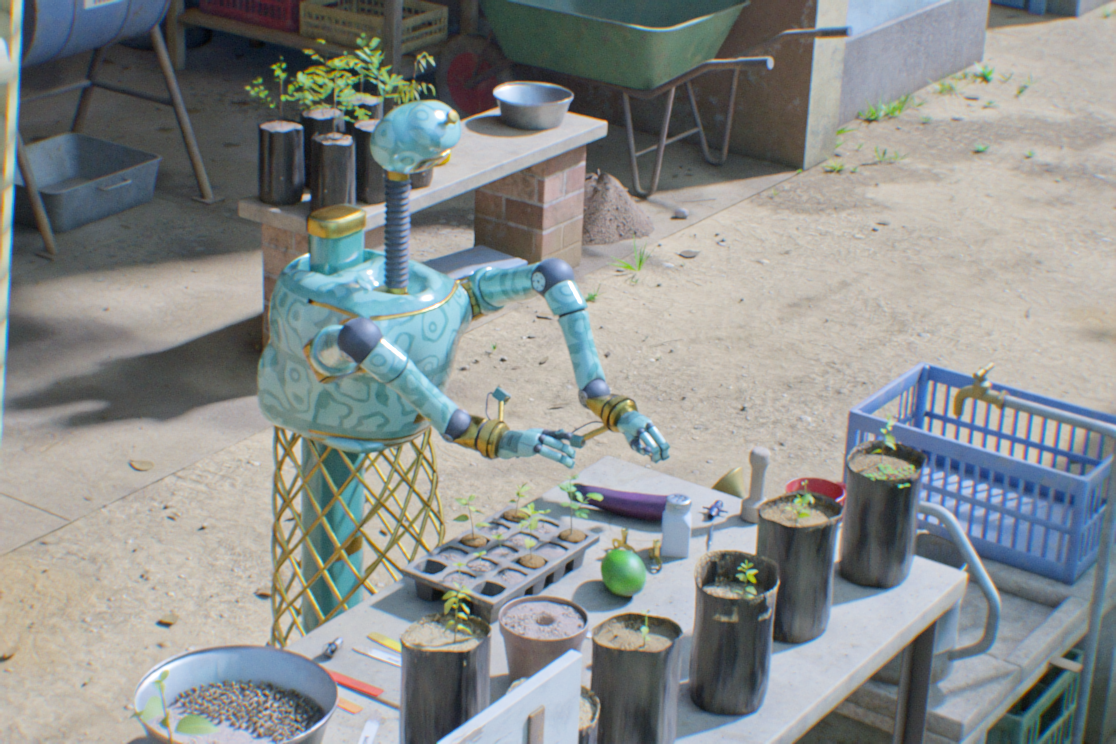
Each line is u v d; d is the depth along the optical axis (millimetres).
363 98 6375
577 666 2676
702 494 3914
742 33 8103
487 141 6741
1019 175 8189
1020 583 4354
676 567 3664
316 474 4136
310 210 6107
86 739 4537
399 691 3278
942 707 3902
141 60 9106
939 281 7155
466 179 6428
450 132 3782
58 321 6537
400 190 3871
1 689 4700
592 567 3652
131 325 6531
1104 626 4565
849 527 3605
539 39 7807
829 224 7610
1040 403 4608
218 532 5384
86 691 4706
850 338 6680
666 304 6867
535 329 6637
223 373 6239
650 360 6459
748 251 7335
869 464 3616
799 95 8046
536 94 7018
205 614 5020
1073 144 8591
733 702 3237
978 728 3927
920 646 3745
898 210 7776
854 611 3553
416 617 3479
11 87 651
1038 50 9839
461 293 4017
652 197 7780
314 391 3967
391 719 3210
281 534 4158
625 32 7554
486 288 4026
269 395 4053
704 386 6303
